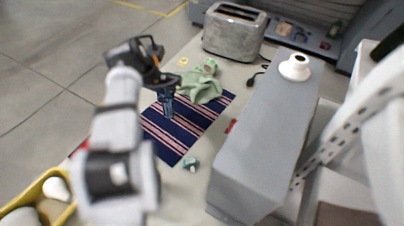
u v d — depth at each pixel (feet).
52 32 8.912
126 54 1.238
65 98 6.473
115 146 0.797
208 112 2.568
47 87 6.776
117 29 8.991
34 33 8.864
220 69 3.102
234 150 1.370
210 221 1.822
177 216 1.846
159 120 2.486
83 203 0.761
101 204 0.779
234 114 2.569
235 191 1.382
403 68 0.985
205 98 2.705
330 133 1.497
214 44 3.151
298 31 8.044
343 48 7.041
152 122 2.467
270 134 1.451
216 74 3.032
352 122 1.290
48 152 5.295
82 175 0.755
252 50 2.973
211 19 2.908
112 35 8.696
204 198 1.945
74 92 6.635
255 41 2.868
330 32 7.645
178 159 2.171
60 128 5.769
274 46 8.293
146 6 10.353
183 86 2.731
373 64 1.746
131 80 1.116
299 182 2.057
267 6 9.018
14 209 1.779
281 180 1.247
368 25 5.780
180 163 2.159
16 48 8.145
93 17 9.687
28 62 7.605
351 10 7.530
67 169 2.105
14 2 10.507
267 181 1.243
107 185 0.766
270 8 9.010
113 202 0.787
